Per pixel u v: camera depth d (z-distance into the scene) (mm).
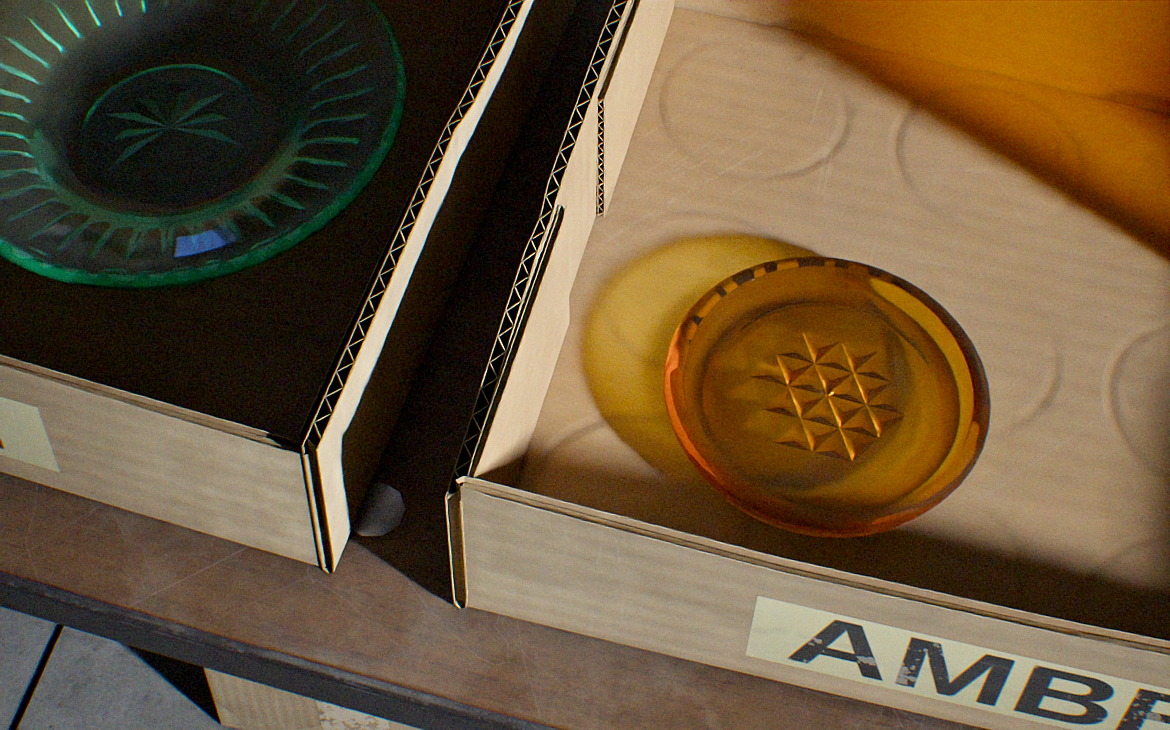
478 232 577
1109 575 512
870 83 613
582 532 458
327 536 496
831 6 613
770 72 614
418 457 531
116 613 502
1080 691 457
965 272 570
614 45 546
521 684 493
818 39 624
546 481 524
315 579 509
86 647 1311
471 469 463
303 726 1249
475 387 545
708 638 484
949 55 616
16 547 510
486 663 496
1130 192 591
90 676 1298
